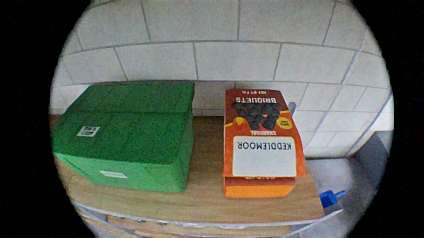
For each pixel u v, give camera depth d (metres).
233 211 0.577
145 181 0.540
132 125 0.476
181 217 0.560
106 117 0.505
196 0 0.556
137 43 0.674
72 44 0.651
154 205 0.589
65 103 0.936
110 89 0.632
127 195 0.613
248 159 0.481
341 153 1.275
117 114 0.516
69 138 0.428
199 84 0.826
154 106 0.545
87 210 0.718
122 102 0.561
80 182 0.636
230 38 0.658
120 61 0.735
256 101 0.641
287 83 0.807
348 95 0.841
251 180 0.532
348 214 0.882
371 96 0.835
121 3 0.550
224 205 0.594
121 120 0.493
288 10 0.568
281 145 0.487
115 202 0.587
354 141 1.153
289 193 0.622
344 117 0.967
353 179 1.068
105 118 0.501
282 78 0.787
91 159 0.387
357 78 0.759
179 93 0.598
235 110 0.599
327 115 0.959
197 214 0.569
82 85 0.834
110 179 0.559
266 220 0.549
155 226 0.865
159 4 0.564
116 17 0.588
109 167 0.459
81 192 0.600
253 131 0.519
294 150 0.482
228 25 0.621
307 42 0.652
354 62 0.668
